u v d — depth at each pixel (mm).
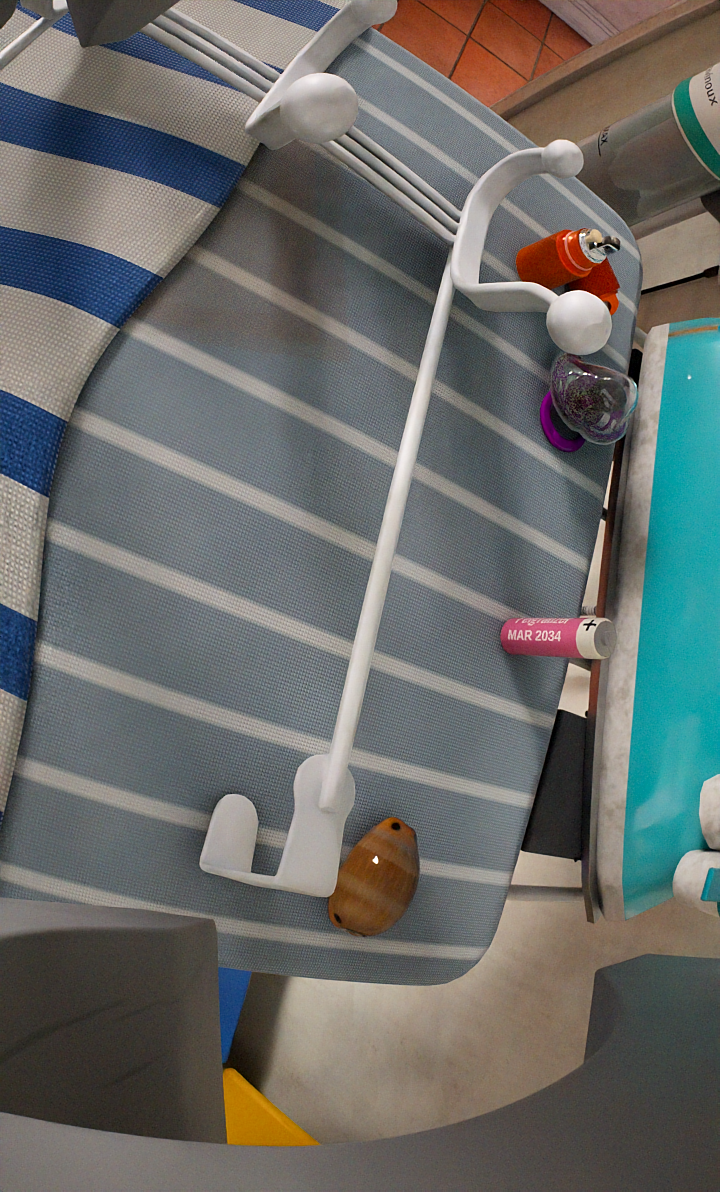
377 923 243
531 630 295
